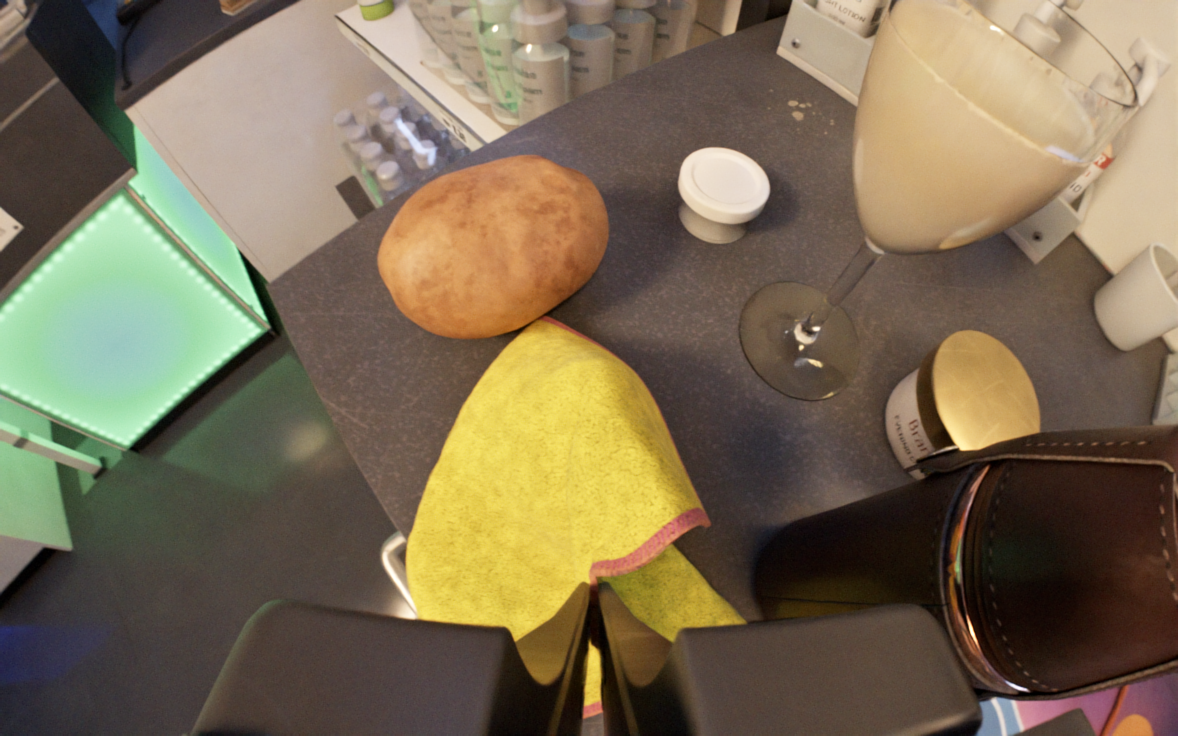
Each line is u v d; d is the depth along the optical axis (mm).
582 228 190
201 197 775
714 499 197
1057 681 51
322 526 1055
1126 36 160
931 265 247
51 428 1125
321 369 220
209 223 1133
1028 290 243
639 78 308
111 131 589
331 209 1044
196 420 1155
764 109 298
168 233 799
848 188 269
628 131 284
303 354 223
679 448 206
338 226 1096
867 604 99
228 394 1188
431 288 176
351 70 817
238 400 1182
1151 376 219
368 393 215
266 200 897
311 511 1069
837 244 251
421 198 182
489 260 177
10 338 609
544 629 85
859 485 198
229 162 771
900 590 87
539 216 182
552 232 184
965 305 237
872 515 113
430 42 463
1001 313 235
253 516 1056
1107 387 215
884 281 242
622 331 228
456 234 173
